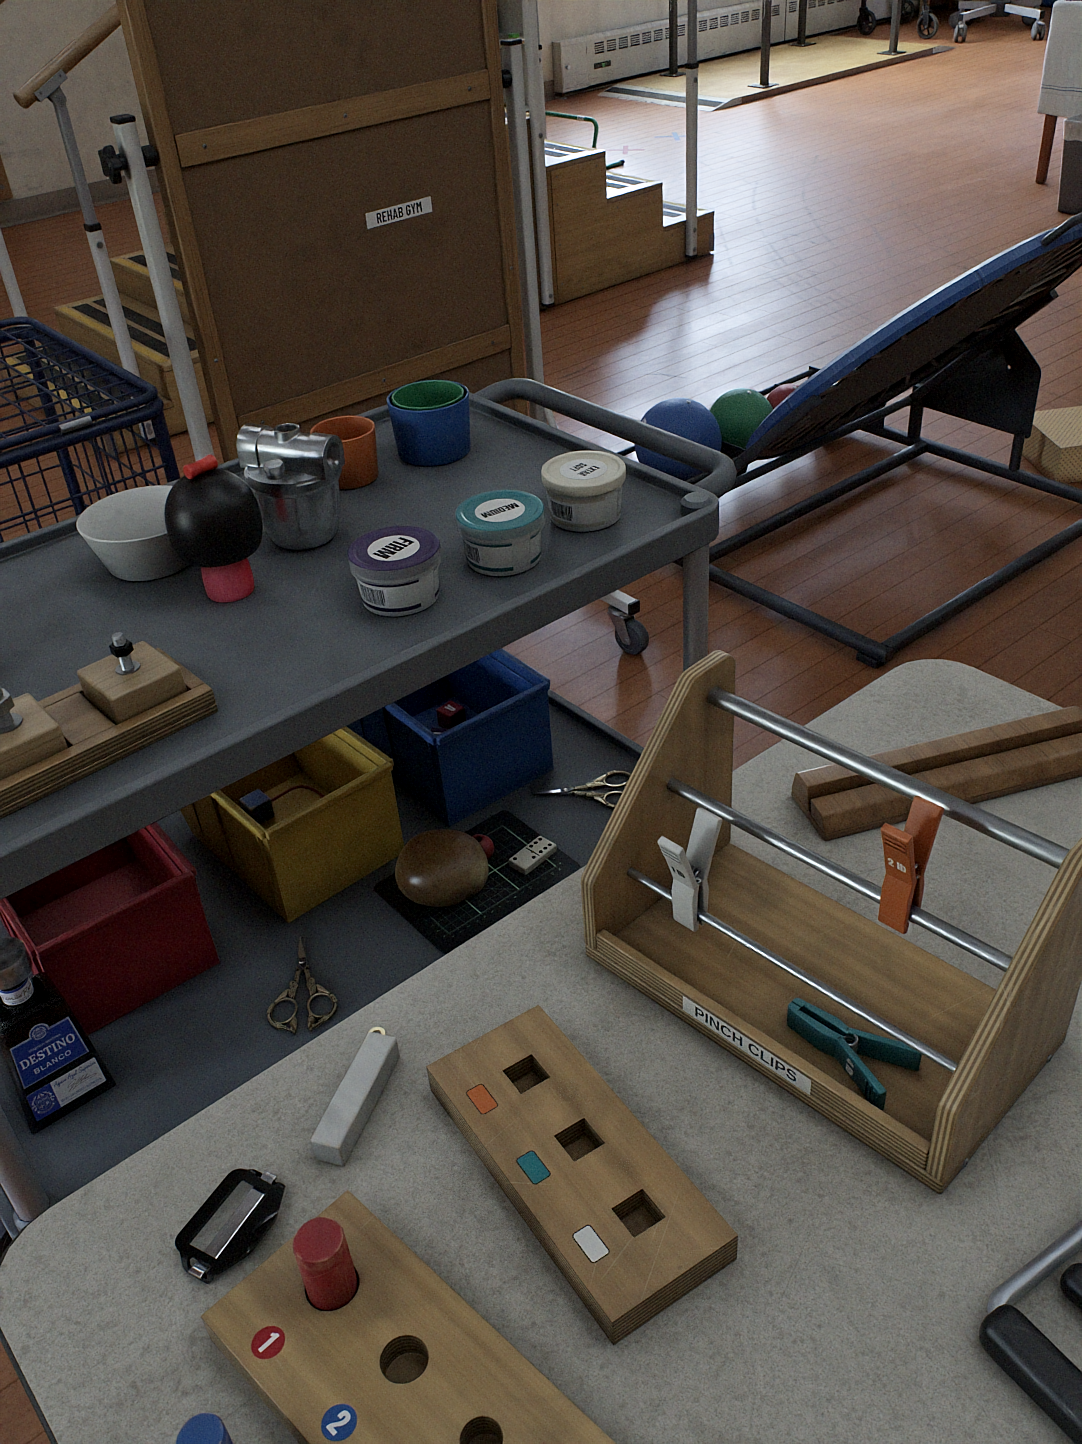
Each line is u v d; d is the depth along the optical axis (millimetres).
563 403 1382
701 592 1213
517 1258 701
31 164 5704
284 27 1808
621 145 6271
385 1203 734
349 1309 658
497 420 1381
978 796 980
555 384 3752
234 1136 778
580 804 1401
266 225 1916
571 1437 599
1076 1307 658
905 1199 714
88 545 1201
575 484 1126
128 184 1772
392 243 2071
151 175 6064
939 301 2187
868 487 3076
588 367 3847
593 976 865
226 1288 697
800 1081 760
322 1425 611
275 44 1810
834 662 2475
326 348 2073
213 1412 643
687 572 1203
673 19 7349
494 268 2224
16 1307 696
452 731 1317
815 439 2925
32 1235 732
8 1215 1014
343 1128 754
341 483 1257
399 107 1968
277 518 1134
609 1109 748
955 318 2450
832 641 2536
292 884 1260
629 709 2392
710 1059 802
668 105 6989
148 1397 652
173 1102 1108
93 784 897
